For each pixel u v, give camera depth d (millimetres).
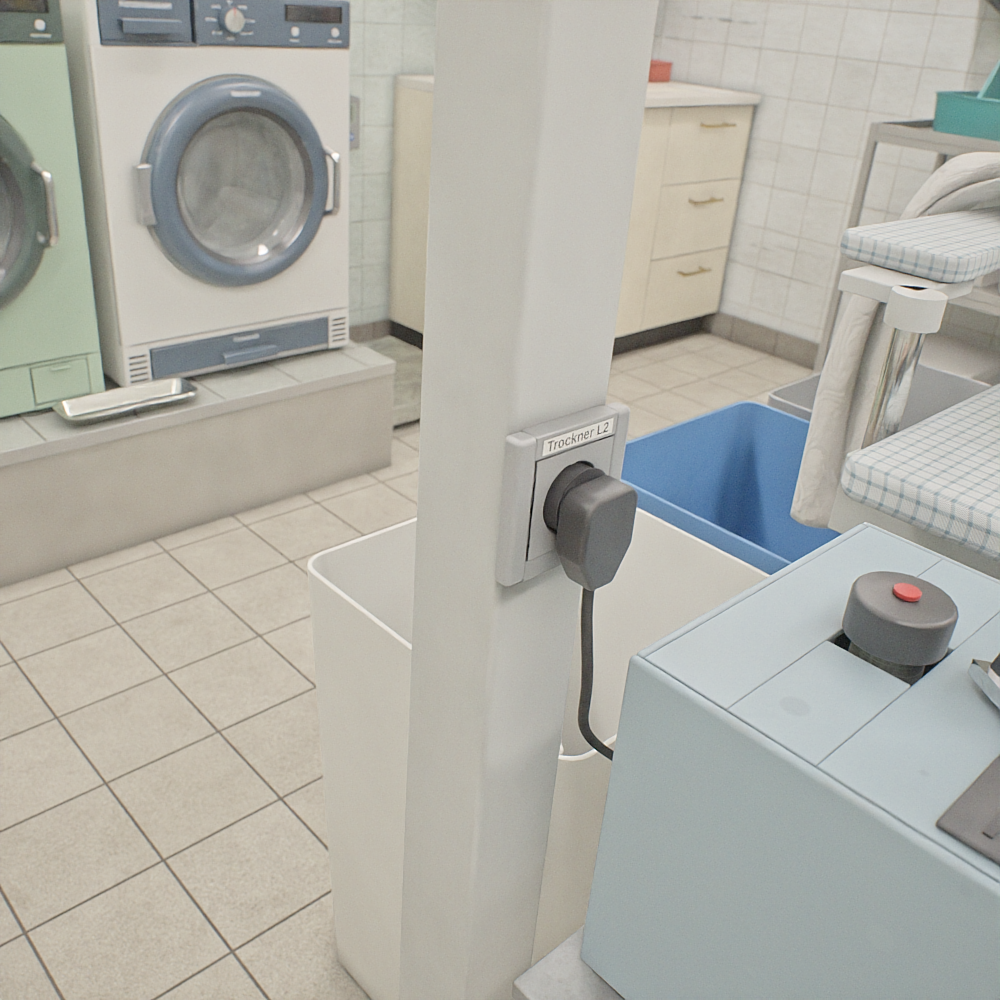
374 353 2563
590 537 471
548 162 413
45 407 2078
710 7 3540
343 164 2344
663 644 502
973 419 775
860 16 3159
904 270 765
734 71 3539
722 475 1592
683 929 515
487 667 531
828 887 435
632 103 434
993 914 377
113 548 2170
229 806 1545
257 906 1384
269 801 1561
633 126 440
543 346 456
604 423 492
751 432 1572
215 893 1398
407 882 669
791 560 1576
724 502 1625
